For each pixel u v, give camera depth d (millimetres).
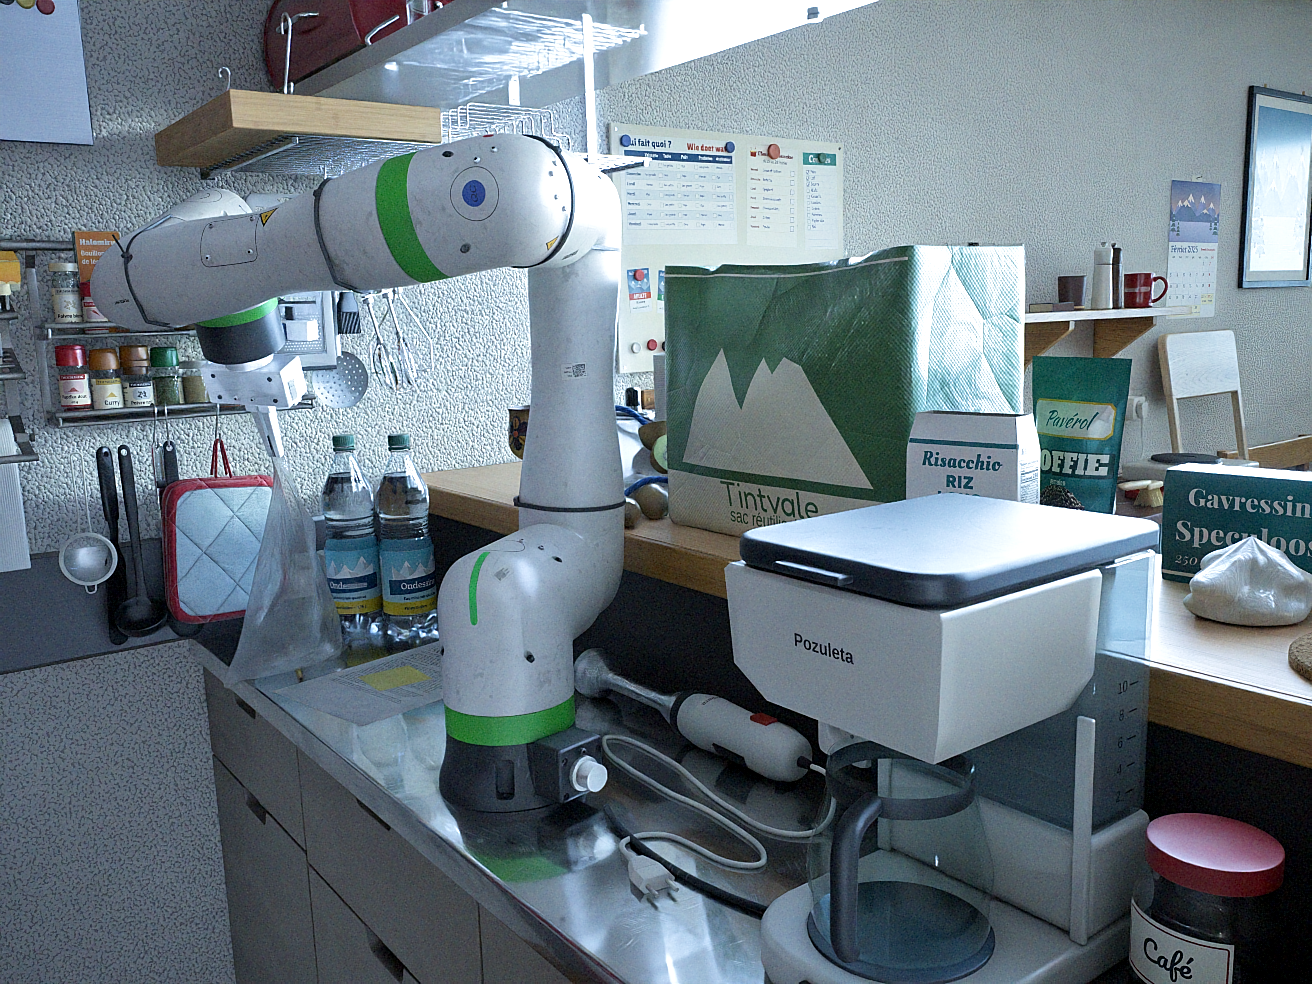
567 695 1126
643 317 2227
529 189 1003
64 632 1656
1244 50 3532
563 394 1223
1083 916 763
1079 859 759
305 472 1856
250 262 1108
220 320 1306
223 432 1768
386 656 1607
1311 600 916
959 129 2751
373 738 1294
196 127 1462
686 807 1089
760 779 1149
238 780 1705
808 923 800
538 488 1240
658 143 2199
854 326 1130
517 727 1090
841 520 803
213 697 1756
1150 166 3284
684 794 1119
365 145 1497
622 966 828
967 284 1138
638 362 2232
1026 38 2867
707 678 1298
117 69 1618
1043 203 2992
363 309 1884
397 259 1054
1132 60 3165
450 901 1090
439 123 1502
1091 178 3112
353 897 1326
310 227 1068
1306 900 774
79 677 1682
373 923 1281
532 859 995
